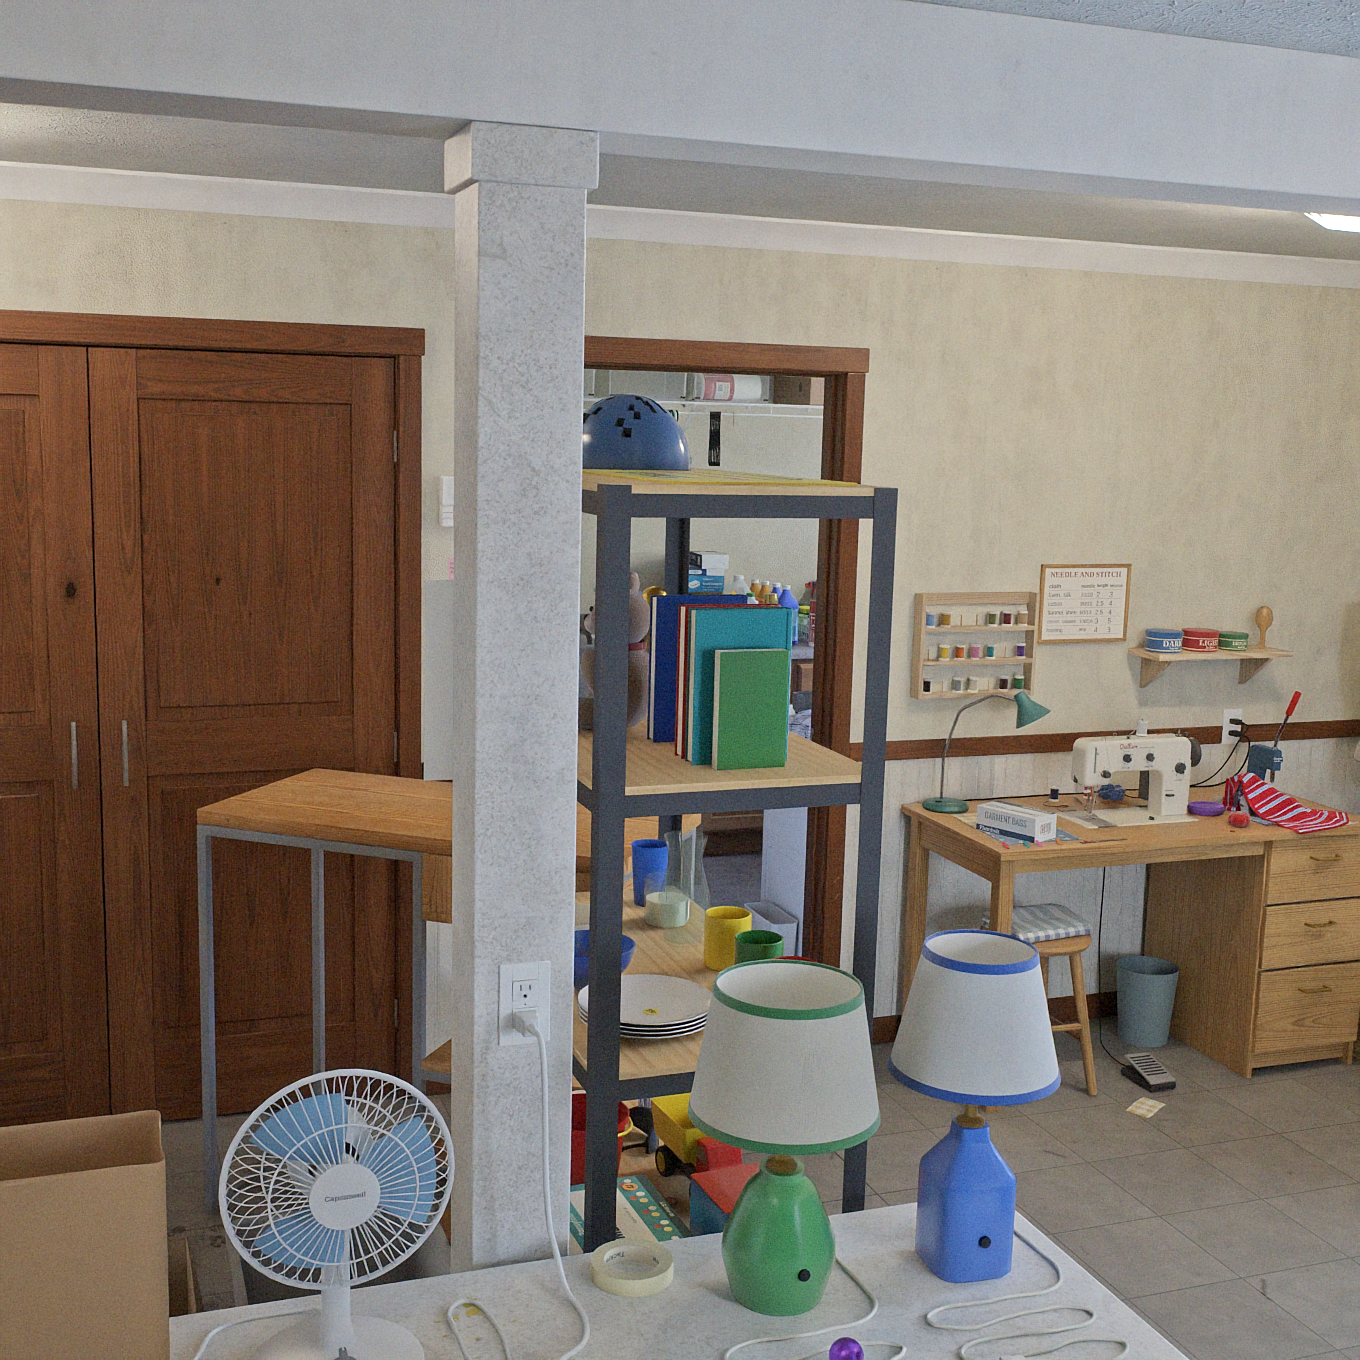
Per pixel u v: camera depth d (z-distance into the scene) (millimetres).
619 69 2039
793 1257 2090
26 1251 1810
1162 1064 4942
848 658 4790
